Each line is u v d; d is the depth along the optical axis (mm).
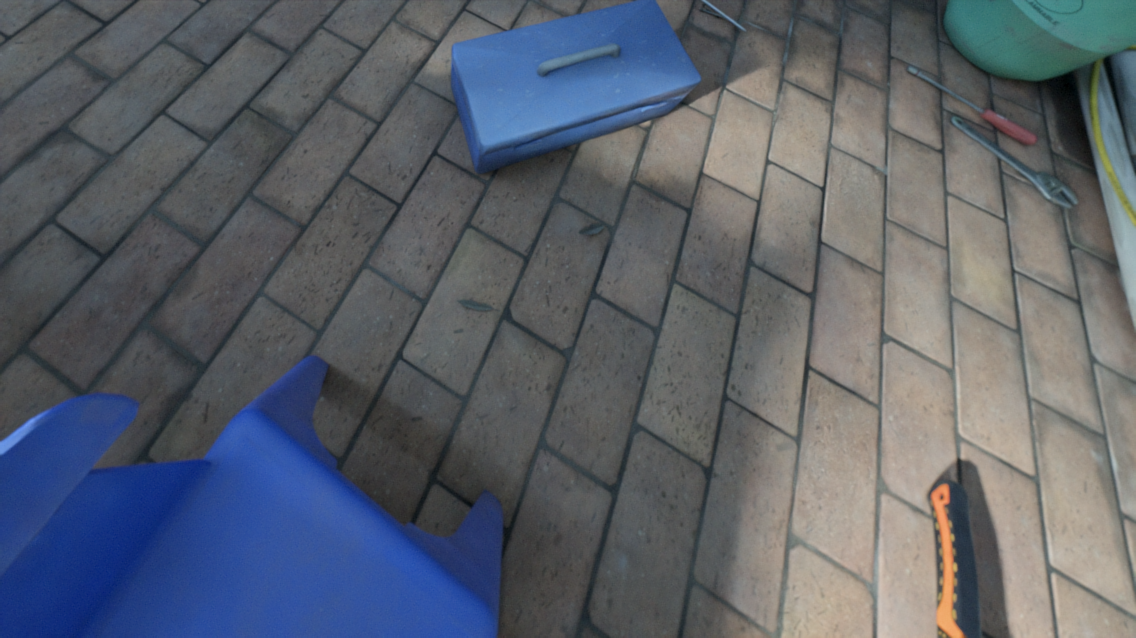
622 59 871
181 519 419
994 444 752
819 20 1203
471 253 816
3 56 910
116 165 827
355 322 743
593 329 775
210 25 996
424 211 844
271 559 414
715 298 822
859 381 778
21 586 316
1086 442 769
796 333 807
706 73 1075
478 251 819
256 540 419
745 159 970
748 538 659
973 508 706
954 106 1106
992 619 643
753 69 1097
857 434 739
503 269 808
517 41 866
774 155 983
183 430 653
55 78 897
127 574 395
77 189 800
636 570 630
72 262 743
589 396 726
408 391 704
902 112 1079
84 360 681
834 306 837
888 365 796
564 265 823
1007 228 957
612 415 716
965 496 678
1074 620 652
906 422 755
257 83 939
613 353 760
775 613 623
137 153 841
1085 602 664
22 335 688
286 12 1035
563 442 693
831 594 639
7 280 721
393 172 875
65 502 324
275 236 795
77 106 874
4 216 766
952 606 595
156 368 685
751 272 853
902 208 952
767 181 950
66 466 313
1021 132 1053
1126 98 1125
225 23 1003
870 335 818
